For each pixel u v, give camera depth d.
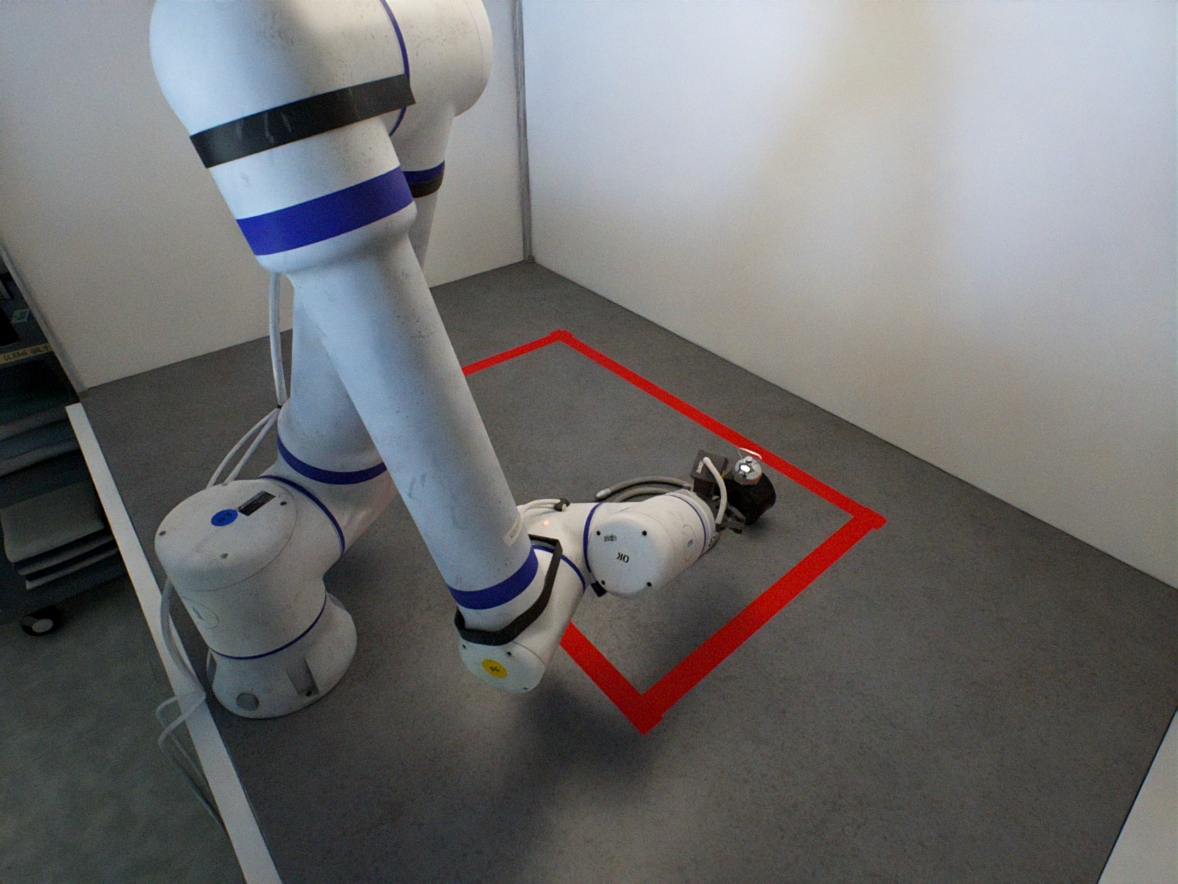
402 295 0.505
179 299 1.545
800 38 1.208
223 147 0.419
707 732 0.873
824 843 0.767
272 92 0.405
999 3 0.965
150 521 1.168
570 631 0.997
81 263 1.388
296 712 0.885
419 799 0.798
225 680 0.858
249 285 1.634
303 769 0.824
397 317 0.505
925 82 1.079
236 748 0.844
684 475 1.298
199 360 1.615
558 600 0.728
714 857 0.753
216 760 0.834
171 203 1.443
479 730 0.869
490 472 0.606
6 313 1.682
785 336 1.497
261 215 0.443
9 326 1.538
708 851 0.758
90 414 1.425
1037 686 0.938
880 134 1.166
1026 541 1.170
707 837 0.770
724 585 1.076
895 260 1.233
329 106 0.424
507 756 0.842
